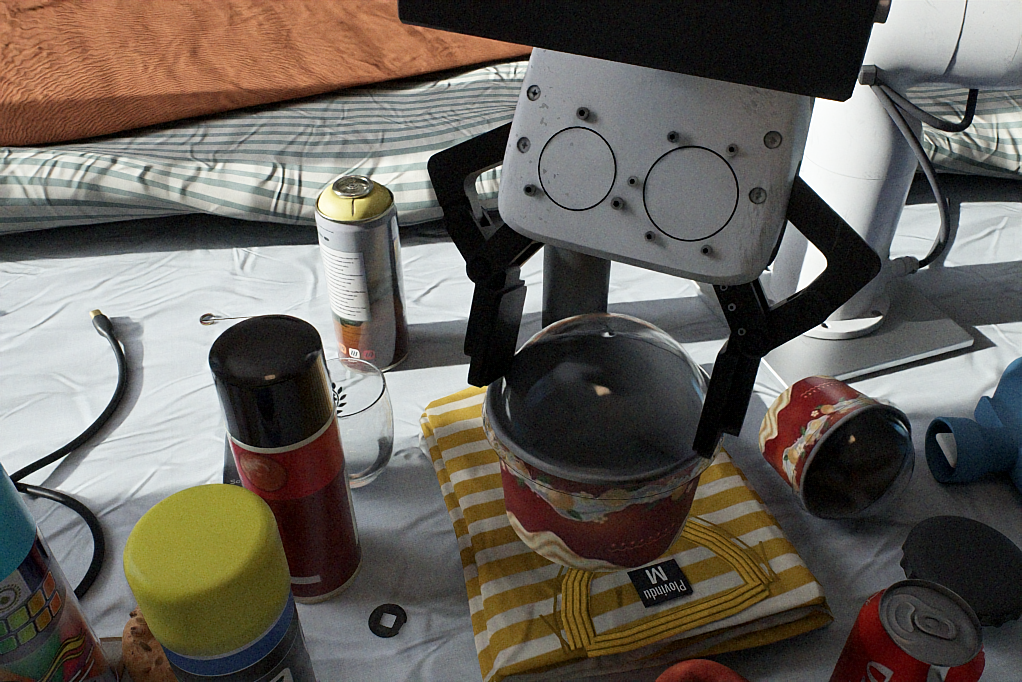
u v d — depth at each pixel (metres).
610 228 0.303
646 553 0.358
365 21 1.232
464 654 0.564
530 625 0.536
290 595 0.434
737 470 0.647
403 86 1.101
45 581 0.454
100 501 0.664
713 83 0.280
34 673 0.467
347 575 0.596
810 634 0.574
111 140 0.970
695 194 0.290
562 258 0.744
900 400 0.748
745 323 0.301
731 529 0.592
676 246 0.297
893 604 0.456
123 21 1.231
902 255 0.920
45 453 0.702
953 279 0.887
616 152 0.295
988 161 0.961
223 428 0.723
